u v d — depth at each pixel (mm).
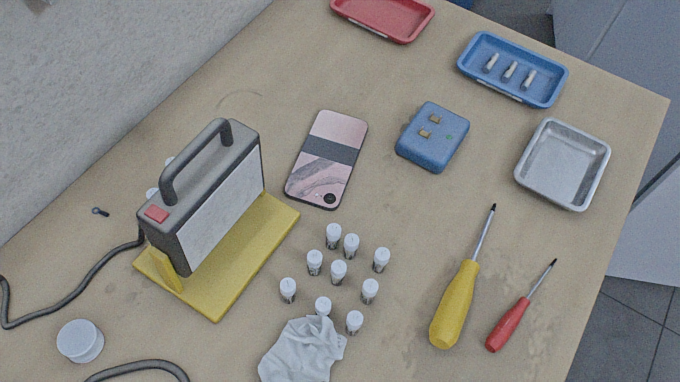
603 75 810
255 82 762
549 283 623
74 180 661
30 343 553
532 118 756
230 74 768
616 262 1545
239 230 623
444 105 760
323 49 806
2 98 515
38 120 566
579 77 805
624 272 1587
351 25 837
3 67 500
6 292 572
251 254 608
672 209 1289
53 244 613
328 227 603
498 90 771
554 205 680
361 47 812
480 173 700
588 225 667
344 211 658
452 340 554
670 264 1508
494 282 619
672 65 1238
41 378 536
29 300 577
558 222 667
